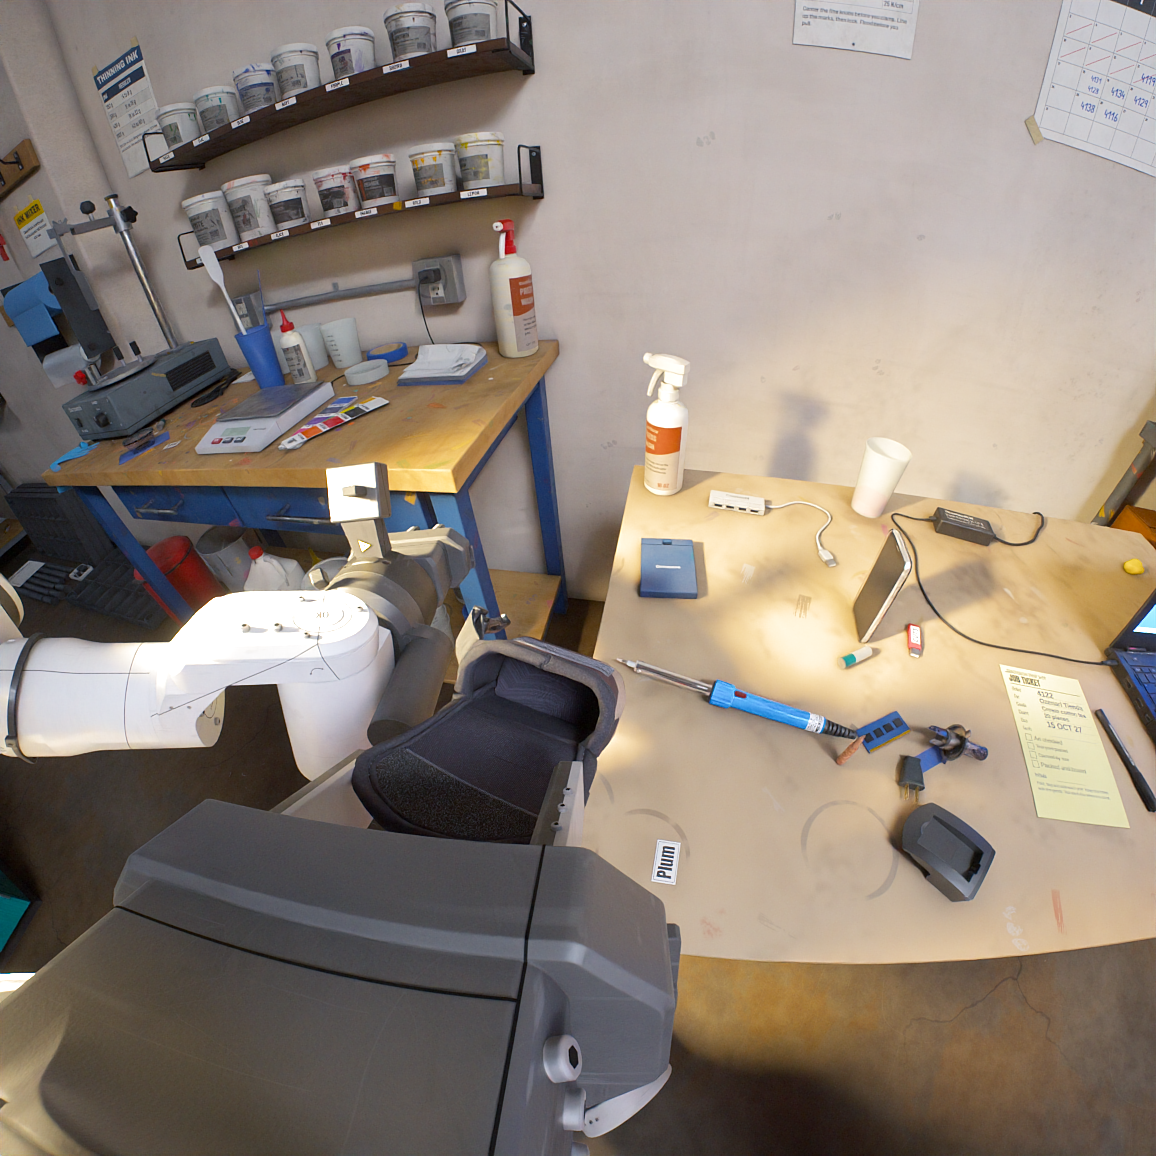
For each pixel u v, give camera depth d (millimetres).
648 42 552
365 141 719
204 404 936
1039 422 857
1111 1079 460
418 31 502
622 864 380
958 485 1035
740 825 399
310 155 740
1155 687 414
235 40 553
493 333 1014
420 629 312
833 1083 606
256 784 1122
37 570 1896
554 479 1229
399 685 262
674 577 625
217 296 1001
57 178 633
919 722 456
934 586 609
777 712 464
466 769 152
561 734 207
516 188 666
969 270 696
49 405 1391
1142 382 703
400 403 767
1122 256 562
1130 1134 373
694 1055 681
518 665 272
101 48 519
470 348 855
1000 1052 572
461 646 214
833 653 537
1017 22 379
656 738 472
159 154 717
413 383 830
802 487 803
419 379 820
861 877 348
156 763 1141
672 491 783
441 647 309
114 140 680
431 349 877
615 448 1185
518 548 1509
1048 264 631
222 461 671
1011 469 961
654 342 970
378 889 64
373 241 879
